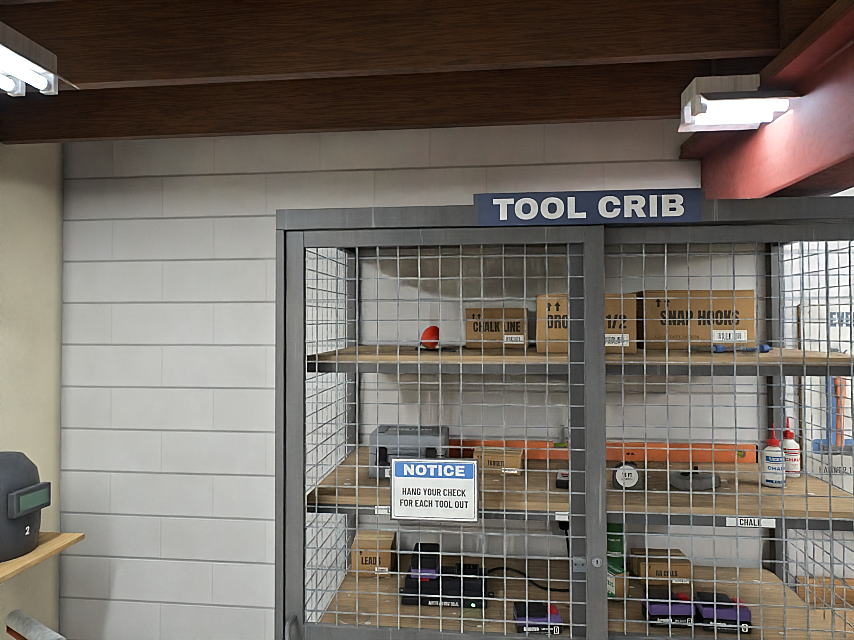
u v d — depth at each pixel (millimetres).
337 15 1433
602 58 1367
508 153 2103
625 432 2039
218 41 1465
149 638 2212
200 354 2213
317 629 1413
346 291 2063
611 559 1889
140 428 2233
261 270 2194
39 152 2167
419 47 1410
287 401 1433
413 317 2128
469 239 1393
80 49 1506
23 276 2090
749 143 1646
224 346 2203
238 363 2196
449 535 2097
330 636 1410
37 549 1822
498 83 1798
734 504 1440
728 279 2012
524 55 1382
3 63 1187
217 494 2194
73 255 2278
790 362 1348
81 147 2283
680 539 2011
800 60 1266
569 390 1367
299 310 1435
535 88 1785
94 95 1943
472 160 2116
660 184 2043
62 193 2283
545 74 1783
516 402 2081
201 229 2223
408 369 1503
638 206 1345
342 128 1853
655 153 2047
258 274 2195
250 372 2190
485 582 1763
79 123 1947
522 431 2077
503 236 1384
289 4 1447
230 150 2217
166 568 2210
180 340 2223
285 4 1448
